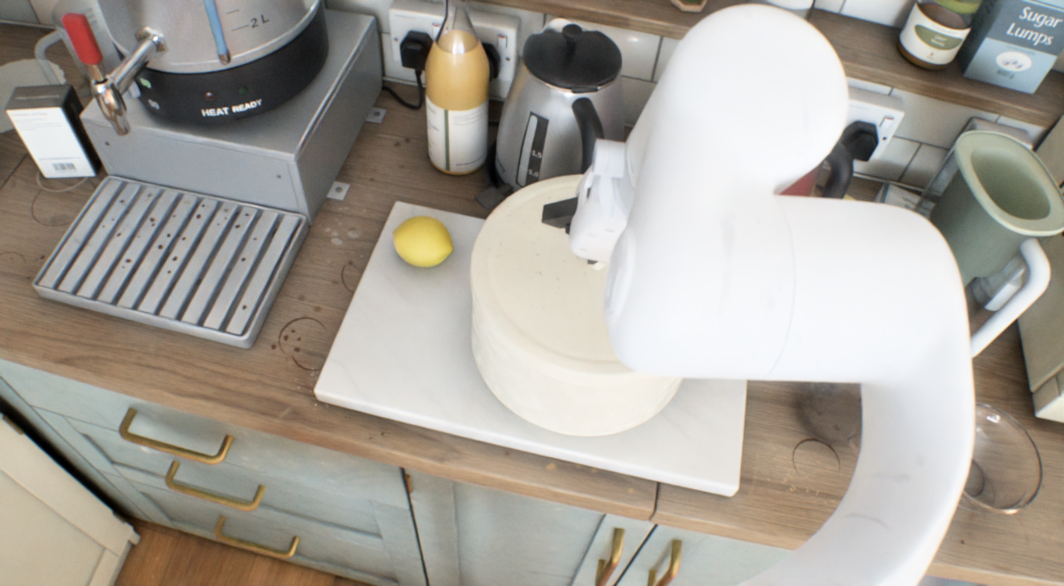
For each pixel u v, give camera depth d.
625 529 0.877
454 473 0.779
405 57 0.982
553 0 0.932
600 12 0.929
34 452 1.116
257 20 0.758
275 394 0.796
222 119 0.831
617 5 0.936
